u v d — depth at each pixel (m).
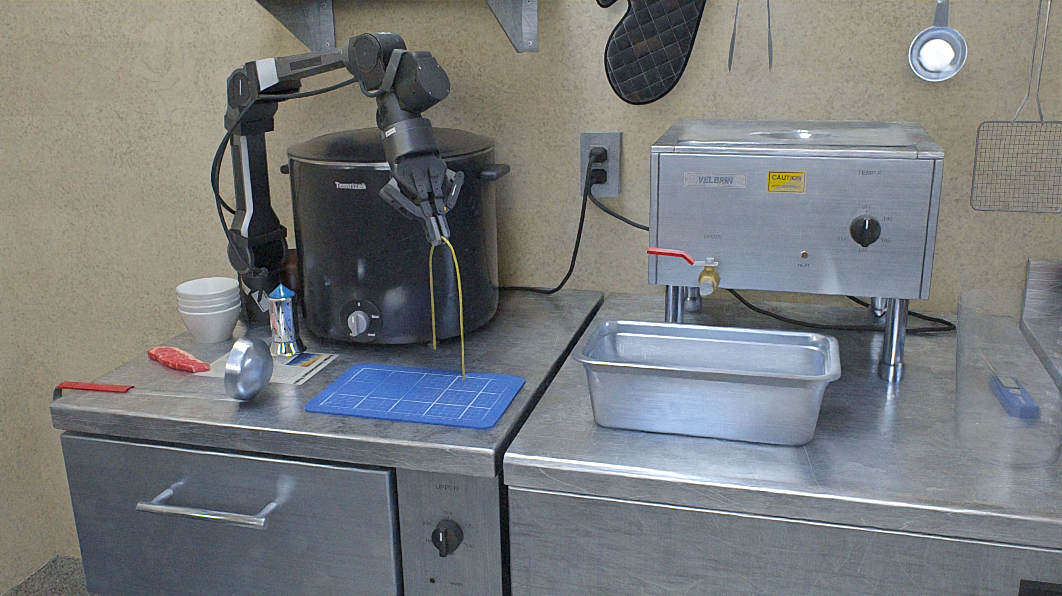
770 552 1.115
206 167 1.988
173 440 1.300
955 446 1.163
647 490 1.123
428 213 1.337
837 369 1.135
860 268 1.303
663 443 1.186
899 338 1.339
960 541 1.051
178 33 1.915
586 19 1.699
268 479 1.282
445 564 1.266
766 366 1.277
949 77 1.472
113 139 2.027
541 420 1.257
